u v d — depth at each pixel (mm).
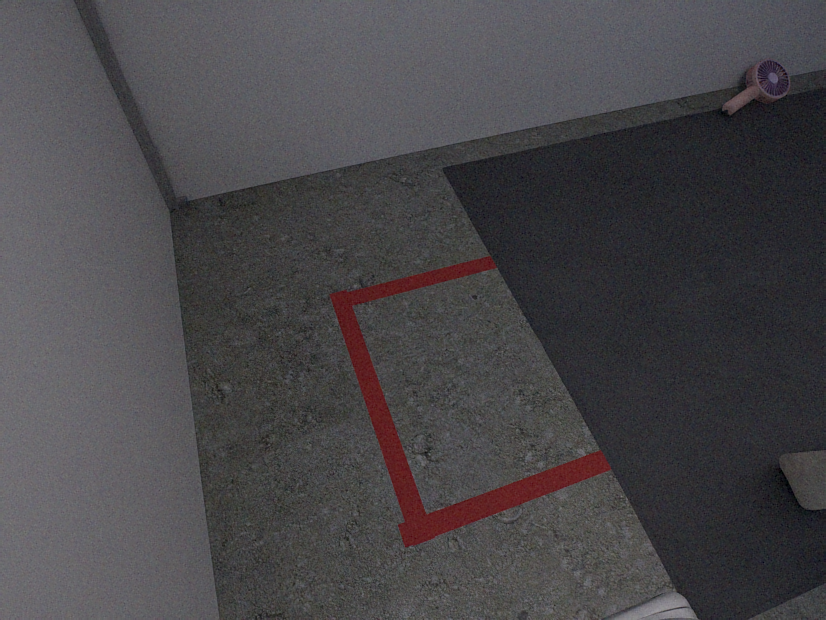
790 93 1364
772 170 1181
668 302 961
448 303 958
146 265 785
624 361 890
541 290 976
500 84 1133
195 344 903
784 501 755
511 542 724
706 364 887
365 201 1108
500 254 1025
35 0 583
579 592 688
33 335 392
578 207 1103
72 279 494
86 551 383
